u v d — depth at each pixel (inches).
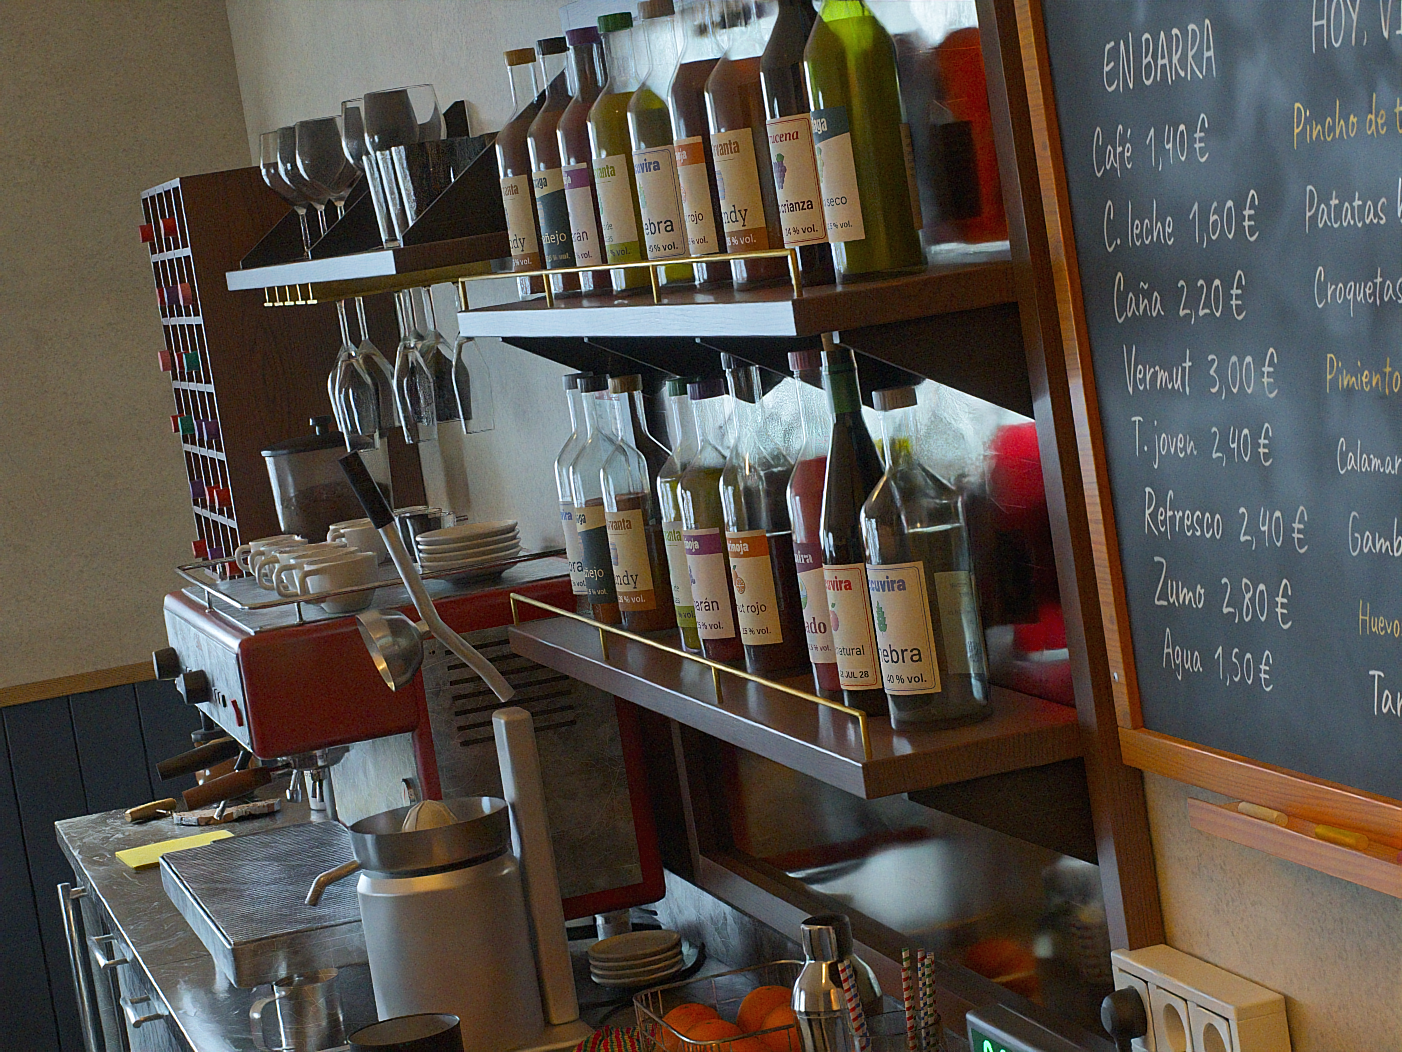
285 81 235.47
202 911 162.70
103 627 255.86
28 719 254.28
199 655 166.60
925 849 124.41
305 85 227.83
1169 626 97.96
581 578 147.68
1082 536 102.51
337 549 161.58
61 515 254.58
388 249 152.33
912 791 104.09
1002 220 105.68
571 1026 144.22
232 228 207.16
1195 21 89.09
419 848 140.56
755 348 118.38
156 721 256.83
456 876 140.99
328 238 178.31
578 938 163.56
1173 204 92.49
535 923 144.25
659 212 124.47
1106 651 102.92
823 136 105.04
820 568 114.68
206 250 206.81
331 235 178.35
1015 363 104.23
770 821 144.55
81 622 255.40
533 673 155.60
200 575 257.60
